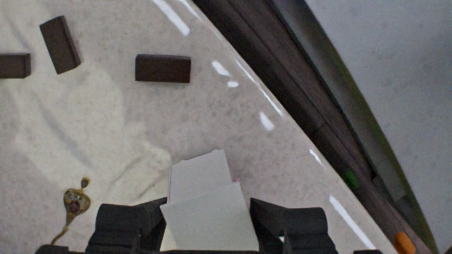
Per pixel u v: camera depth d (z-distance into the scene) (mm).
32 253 305
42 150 277
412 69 470
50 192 288
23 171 281
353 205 316
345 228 323
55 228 299
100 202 295
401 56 463
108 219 169
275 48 791
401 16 447
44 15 246
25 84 260
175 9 254
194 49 264
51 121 271
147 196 296
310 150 296
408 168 517
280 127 287
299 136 291
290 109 836
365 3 439
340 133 864
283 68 806
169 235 309
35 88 262
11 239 300
